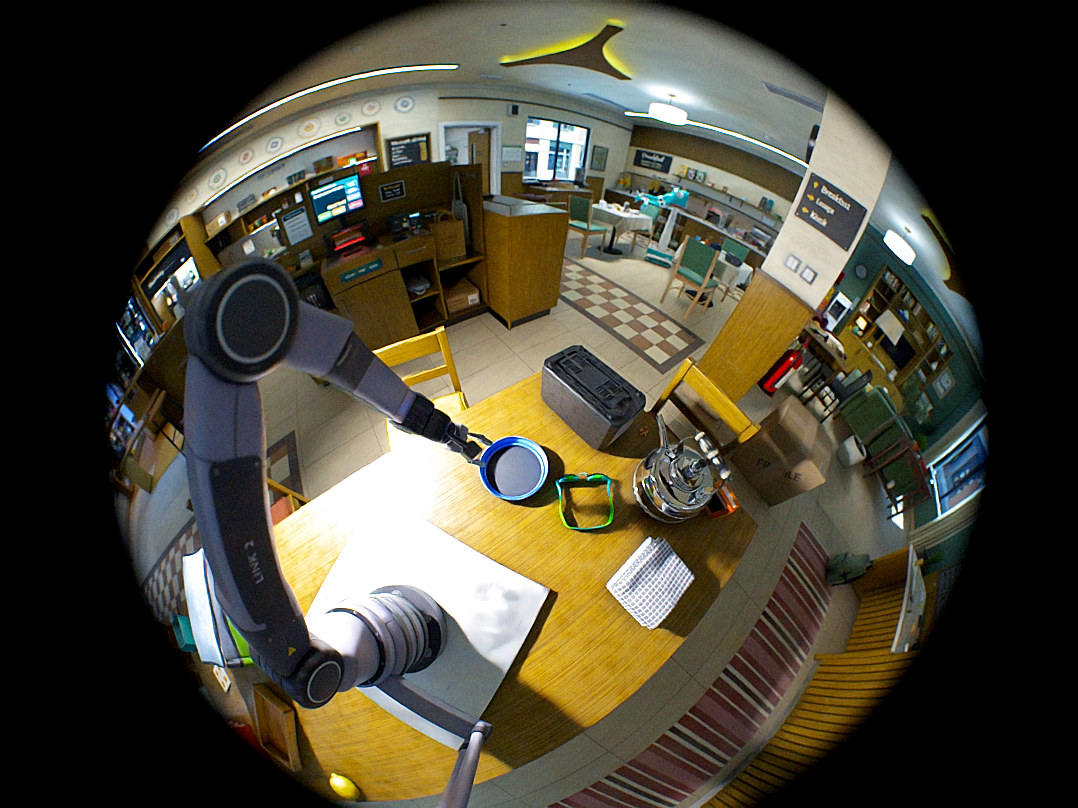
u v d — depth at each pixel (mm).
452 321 2141
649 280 3188
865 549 1116
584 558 545
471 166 1227
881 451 1422
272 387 1616
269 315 91
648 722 675
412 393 314
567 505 616
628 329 2366
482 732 176
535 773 475
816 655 679
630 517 609
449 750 236
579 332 2250
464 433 451
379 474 608
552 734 295
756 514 1376
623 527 593
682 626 452
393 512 544
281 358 112
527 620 446
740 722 547
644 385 1938
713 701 696
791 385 2265
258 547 100
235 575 72
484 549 538
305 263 1166
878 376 2149
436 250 1607
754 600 1046
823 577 1053
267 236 1589
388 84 875
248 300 72
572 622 461
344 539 497
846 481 1561
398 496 583
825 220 517
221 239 944
